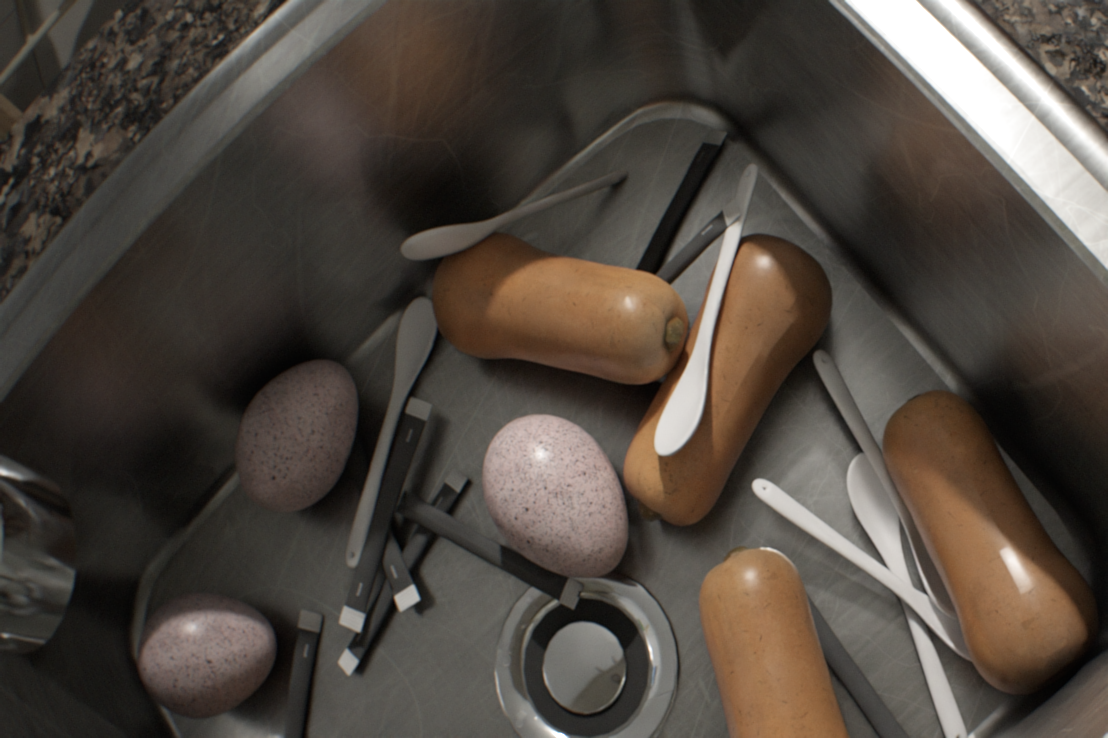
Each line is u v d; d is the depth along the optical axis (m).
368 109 0.411
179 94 0.368
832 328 0.523
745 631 0.444
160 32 0.376
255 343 0.455
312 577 0.495
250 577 0.494
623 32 0.492
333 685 0.483
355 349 0.517
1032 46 0.367
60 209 0.358
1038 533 0.451
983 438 0.466
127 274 0.362
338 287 0.476
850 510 0.503
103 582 0.461
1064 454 0.468
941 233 0.427
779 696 0.435
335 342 0.502
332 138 0.406
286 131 0.383
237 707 0.479
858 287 0.527
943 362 0.516
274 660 0.472
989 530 0.447
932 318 0.495
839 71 0.405
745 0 0.430
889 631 0.491
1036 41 0.367
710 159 0.536
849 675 0.480
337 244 0.455
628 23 0.487
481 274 0.467
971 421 0.467
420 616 0.491
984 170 0.365
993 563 0.442
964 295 0.449
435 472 0.507
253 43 0.368
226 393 0.461
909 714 0.483
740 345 0.467
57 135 0.366
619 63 0.510
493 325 0.468
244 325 0.441
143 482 0.450
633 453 0.467
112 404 0.400
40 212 0.358
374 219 0.463
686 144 0.545
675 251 0.532
